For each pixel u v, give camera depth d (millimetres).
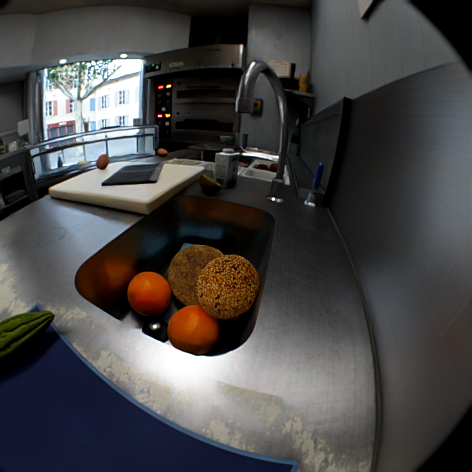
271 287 209
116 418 82
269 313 179
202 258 376
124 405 92
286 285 212
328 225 360
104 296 269
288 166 940
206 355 274
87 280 230
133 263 332
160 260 424
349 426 70
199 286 266
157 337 287
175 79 1591
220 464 61
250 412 98
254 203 420
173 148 2532
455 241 56
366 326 153
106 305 275
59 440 50
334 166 388
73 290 180
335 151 373
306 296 197
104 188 381
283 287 210
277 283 215
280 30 920
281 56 1088
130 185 397
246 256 464
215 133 1763
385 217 173
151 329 283
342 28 261
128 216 335
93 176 477
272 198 438
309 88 909
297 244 289
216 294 245
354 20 163
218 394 111
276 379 120
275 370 127
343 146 354
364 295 188
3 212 1238
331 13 291
